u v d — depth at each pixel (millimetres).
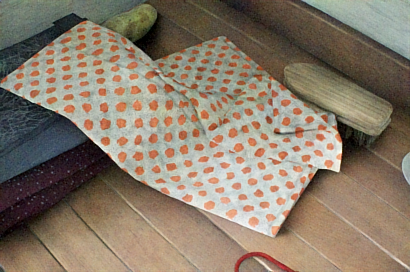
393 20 832
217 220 753
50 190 761
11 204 721
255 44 991
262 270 700
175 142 807
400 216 741
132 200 781
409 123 851
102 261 718
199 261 713
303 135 827
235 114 827
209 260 713
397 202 756
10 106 778
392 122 854
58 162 773
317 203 763
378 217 742
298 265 702
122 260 719
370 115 789
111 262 717
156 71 816
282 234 733
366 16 868
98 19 1070
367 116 788
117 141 774
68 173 770
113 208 773
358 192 771
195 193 765
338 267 697
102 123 765
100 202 780
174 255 720
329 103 813
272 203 756
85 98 768
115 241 738
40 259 723
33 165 739
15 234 750
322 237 727
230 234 737
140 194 787
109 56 831
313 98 825
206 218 756
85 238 742
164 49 993
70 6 1018
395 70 845
